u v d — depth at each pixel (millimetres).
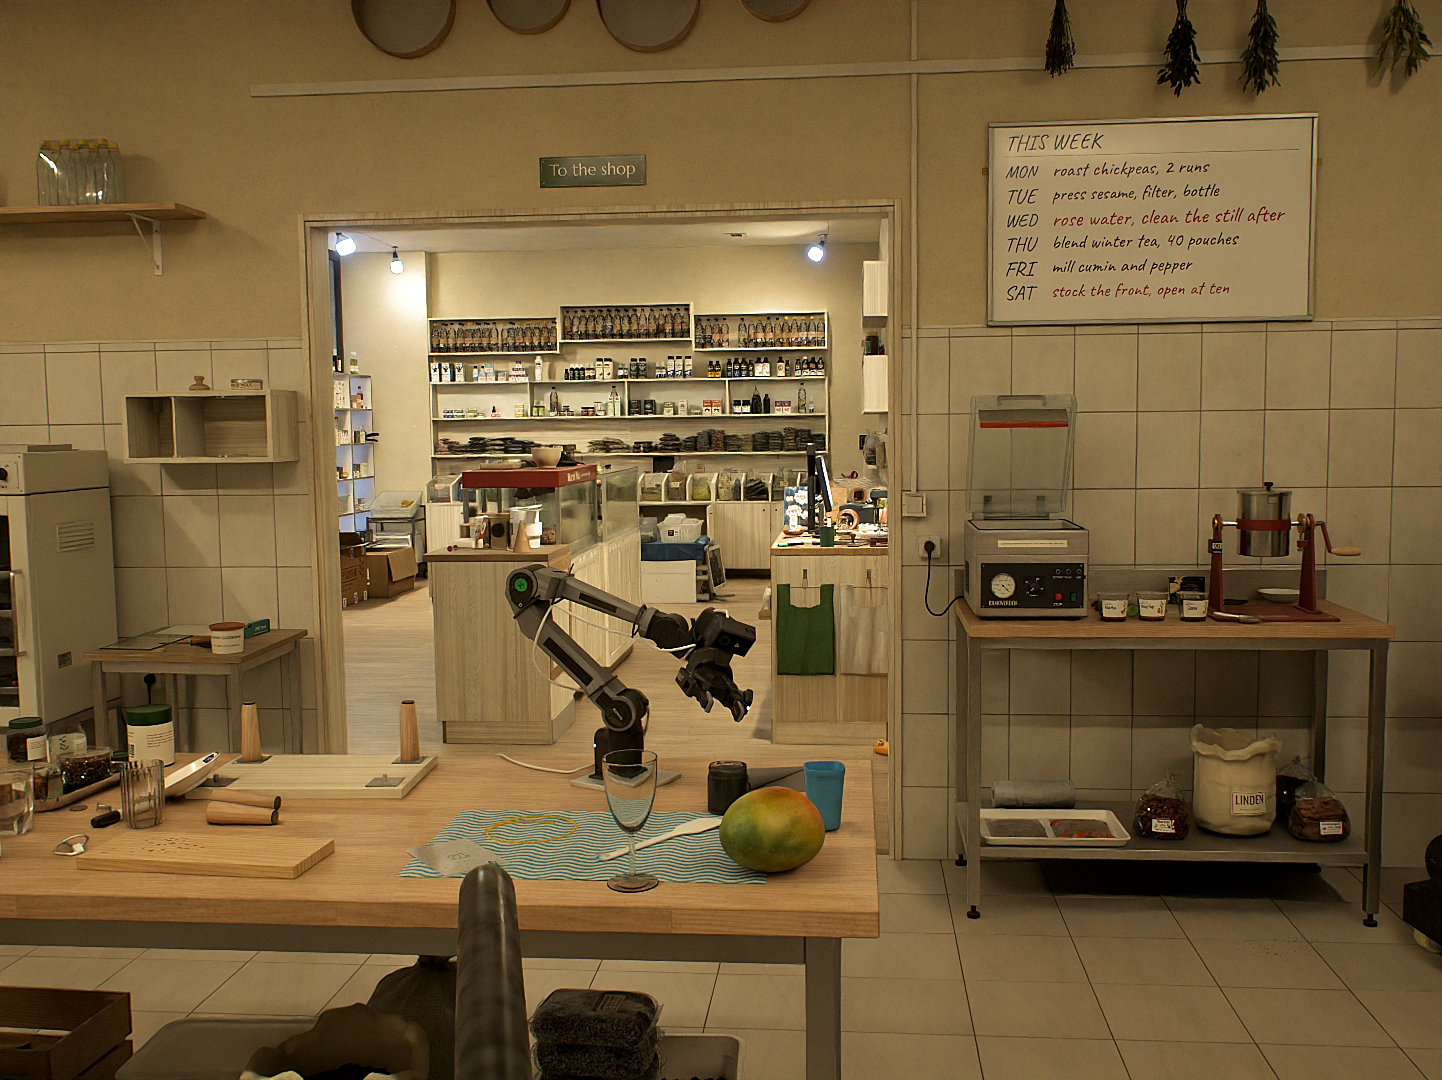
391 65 4591
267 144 4655
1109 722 4574
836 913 1794
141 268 4735
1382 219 4348
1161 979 3652
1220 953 3825
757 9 4465
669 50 4503
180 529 4809
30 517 4288
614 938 1882
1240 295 4402
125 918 1887
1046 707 4588
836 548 6256
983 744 4620
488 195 4602
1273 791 4169
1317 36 4316
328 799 2351
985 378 4507
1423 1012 3432
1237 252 4391
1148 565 4518
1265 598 4380
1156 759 4571
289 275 4689
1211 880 4428
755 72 4471
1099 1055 3222
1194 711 4548
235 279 4708
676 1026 3404
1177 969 3717
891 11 4427
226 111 4657
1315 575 4449
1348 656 4483
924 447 4546
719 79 4484
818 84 4469
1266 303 4397
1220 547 4063
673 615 2402
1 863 2024
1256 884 4385
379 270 13354
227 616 4823
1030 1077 3118
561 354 13437
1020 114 4420
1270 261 4384
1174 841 4128
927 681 4617
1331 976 3659
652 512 13490
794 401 13263
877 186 4482
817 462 7000
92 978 3744
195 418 4690
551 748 6338
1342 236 4364
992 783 4521
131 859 1976
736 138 4509
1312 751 4471
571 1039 2014
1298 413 4427
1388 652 4470
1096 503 4512
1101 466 4499
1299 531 4122
